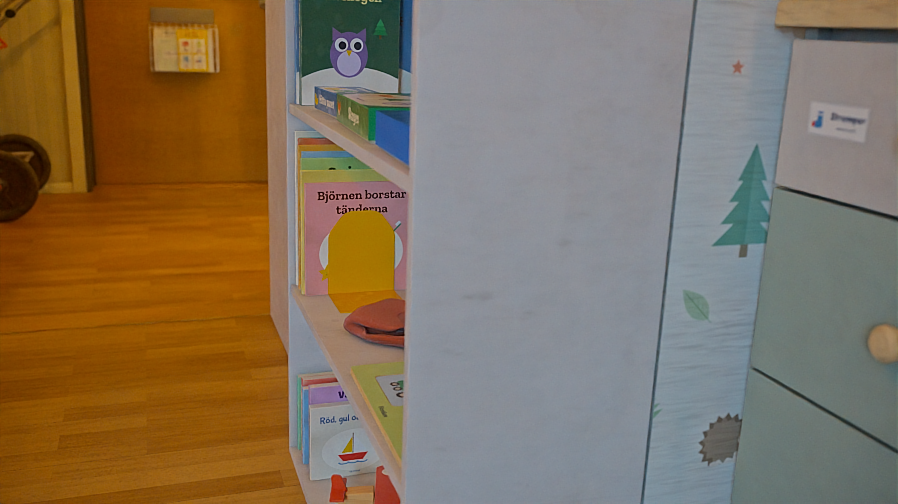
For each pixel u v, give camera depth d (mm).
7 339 2308
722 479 1024
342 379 1161
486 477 895
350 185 1479
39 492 1582
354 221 1495
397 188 1508
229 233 3527
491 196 815
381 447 977
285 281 2221
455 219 809
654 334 918
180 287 2804
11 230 3443
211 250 3261
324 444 1521
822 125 826
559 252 855
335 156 1485
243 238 3456
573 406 908
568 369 894
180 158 4454
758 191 934
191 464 1702
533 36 788
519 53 787
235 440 1805
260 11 4398
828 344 834
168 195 4223
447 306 829
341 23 1435
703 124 889
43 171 4048
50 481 1621
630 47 823
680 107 857
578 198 846
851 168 795
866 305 786
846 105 796
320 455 1524
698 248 927
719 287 949
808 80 841
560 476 926
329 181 1474
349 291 1525
